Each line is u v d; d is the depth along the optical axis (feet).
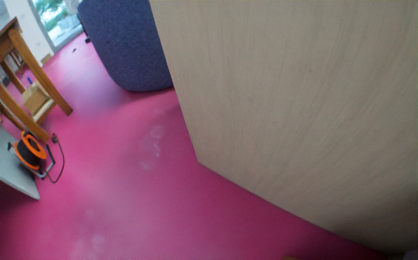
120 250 1.733
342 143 0.663
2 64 2.225
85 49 6.040
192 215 1.976
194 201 2.079
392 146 0.430
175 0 0.636
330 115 0.617
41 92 2.634
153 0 0.691
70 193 2.253
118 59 2.594
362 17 0.262
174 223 1.934
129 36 2.209
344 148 0.672
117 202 2.143
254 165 1.434
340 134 0.640
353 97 0.479
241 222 1.854
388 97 0.350
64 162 2.637
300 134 0.829
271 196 1.756
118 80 3.137
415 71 0.194
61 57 6.534
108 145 2.743
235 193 2.077
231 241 1.734
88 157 2.644
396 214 0.559
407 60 0.207
